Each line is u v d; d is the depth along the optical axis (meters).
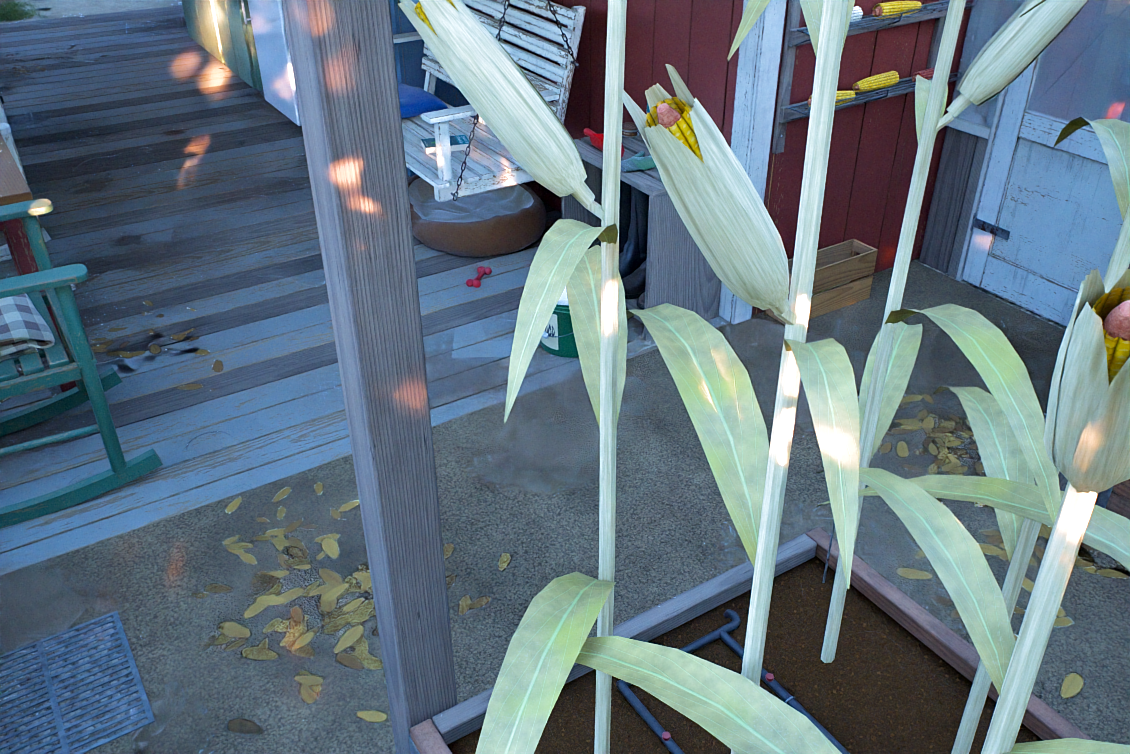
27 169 4.916
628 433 3.051
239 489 2.827
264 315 3.682
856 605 1.872
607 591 1.185
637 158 3.397
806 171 0.769
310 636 2.362
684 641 1.798
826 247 3.700
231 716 2.174
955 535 0.824
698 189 0.671
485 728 1.013
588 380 1.197
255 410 3.160
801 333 0.840
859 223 3.769
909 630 1.819
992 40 1.194
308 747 2.106
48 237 4.094
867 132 3.559
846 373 0.721
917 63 3.536
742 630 1.817
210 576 2.535
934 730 1.637
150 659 2.309
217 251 4.143
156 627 2.391
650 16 3.531
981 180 3.684
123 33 7.153
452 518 2.718
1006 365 1.144
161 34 7.140
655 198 3.236
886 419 1.548
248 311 3.708
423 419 1.351
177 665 2.294
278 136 5.342
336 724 2.153
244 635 2.367
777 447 0.902
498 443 3.008
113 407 3.176
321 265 4.033
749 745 0.949
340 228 1.158
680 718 1.654
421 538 1.450
